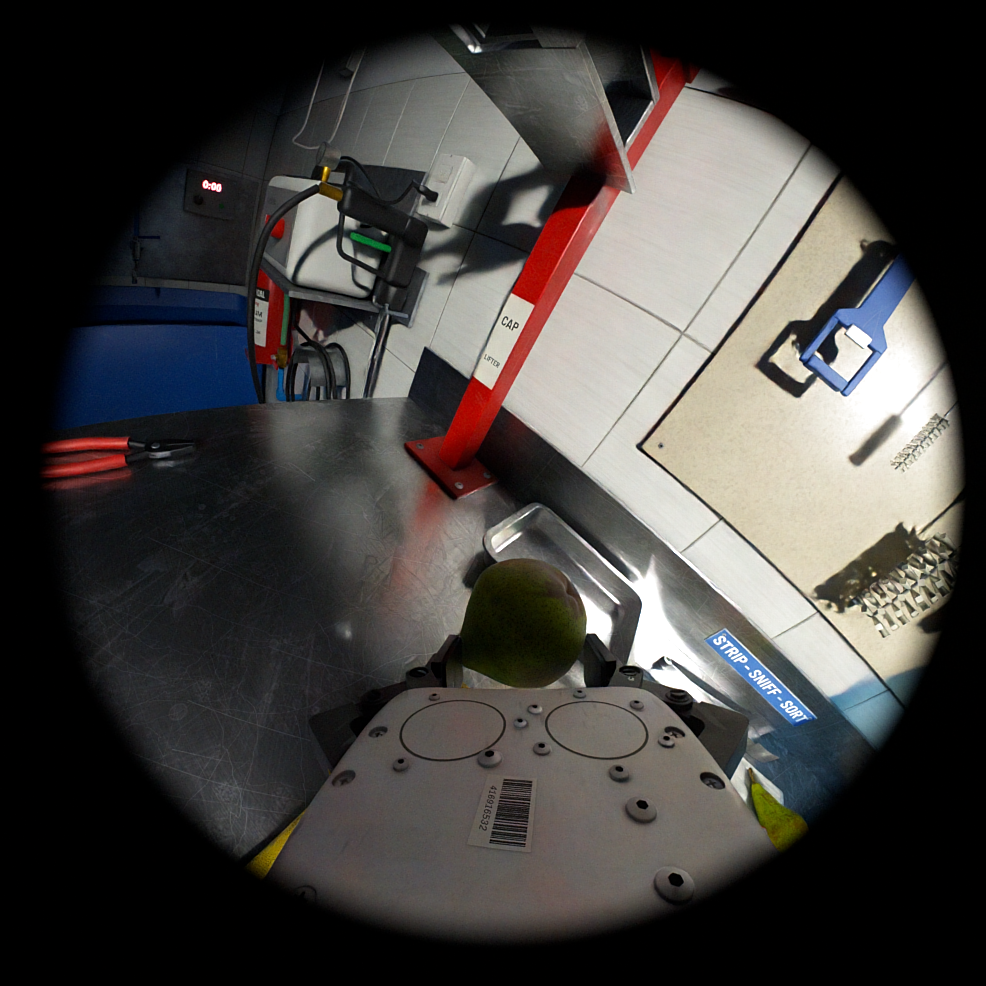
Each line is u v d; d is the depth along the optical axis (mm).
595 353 378
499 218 393
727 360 281
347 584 253
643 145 214
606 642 341
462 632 159
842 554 248
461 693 88
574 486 436
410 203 464
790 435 261
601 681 116
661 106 181
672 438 340
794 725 301
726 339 284
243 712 142
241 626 180
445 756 55
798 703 295
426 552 327
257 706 149
